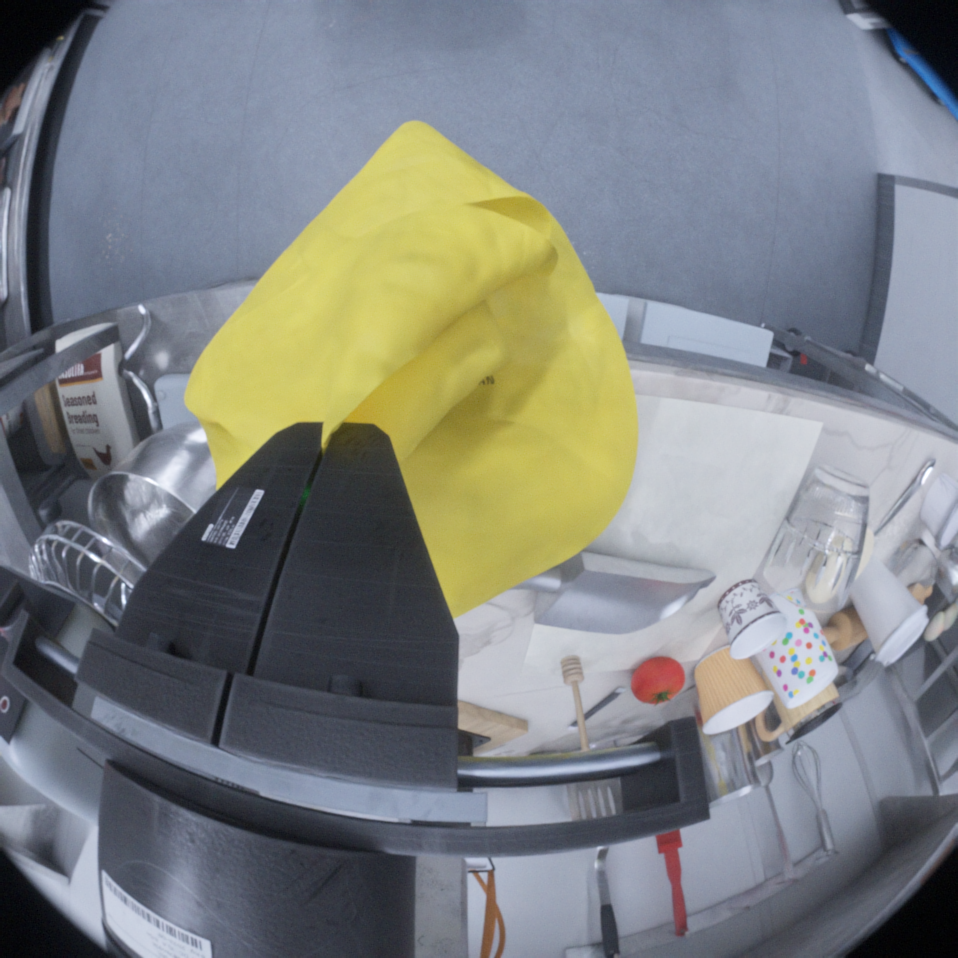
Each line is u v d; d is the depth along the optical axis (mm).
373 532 83
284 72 663
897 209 671
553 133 827
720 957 174
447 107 784
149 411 588
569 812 502
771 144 757
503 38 657
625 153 847
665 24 568
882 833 234
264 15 506
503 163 877
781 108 667
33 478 1063
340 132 802
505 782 54
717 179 859
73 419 828
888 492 295
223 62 588
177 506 562
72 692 58
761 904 249
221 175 817
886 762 394
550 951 271
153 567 69
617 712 462
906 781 311
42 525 860
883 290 896
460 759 56
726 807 461
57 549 799
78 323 801
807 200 840
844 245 898
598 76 717
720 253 982
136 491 479
